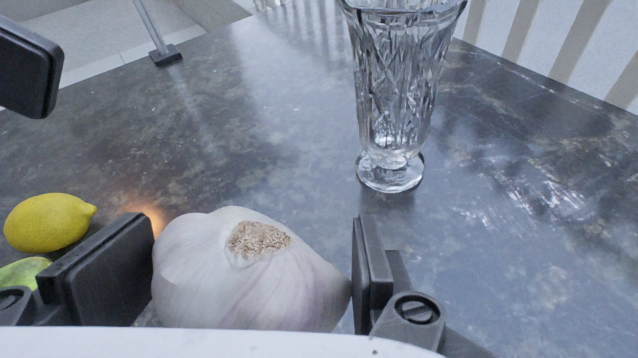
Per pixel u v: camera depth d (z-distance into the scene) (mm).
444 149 505
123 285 102
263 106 623
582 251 382
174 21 3197
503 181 456
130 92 703
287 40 777
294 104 617
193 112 634
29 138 635
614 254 376
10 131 656
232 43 796
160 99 674
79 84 746
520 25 696
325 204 463
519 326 339
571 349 322
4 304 75
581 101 540
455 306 358
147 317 386
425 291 371
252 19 869
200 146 569
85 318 87
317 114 591
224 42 803
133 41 3009
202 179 519
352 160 511
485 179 461
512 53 739
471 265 385
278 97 636
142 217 113
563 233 399
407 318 71
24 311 73
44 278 80
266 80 678
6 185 557
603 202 420
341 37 759
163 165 548
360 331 83
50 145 614
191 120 619
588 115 519
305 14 855
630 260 370
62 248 462
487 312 351
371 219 108
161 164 550
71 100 706
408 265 393
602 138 486
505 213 424
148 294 116
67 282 82
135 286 108
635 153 463
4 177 570
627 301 344
